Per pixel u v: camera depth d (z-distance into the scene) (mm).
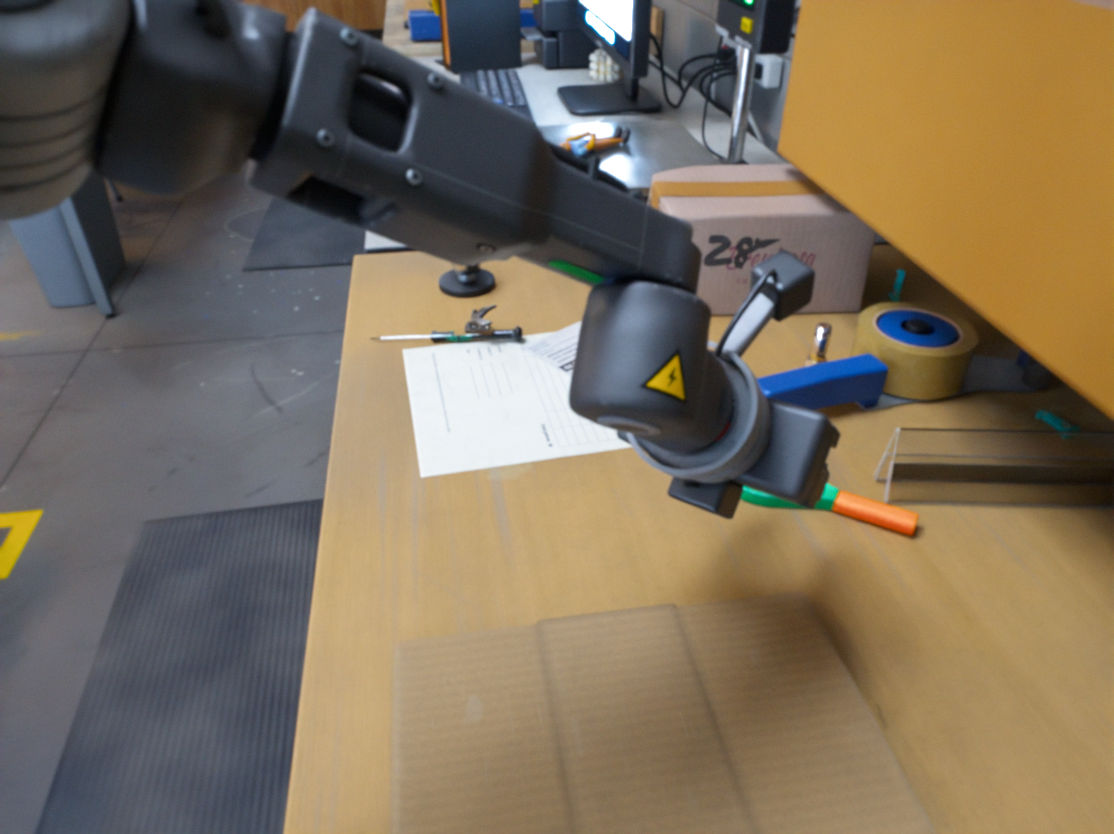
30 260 2743
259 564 1810
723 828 417
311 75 240
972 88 585
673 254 327
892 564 582
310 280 3036
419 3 2619
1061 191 511
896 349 731
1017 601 553
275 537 1881
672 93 1726
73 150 218
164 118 219
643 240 319
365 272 990
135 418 2295
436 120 263
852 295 887
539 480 661
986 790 442
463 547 597
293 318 2788
